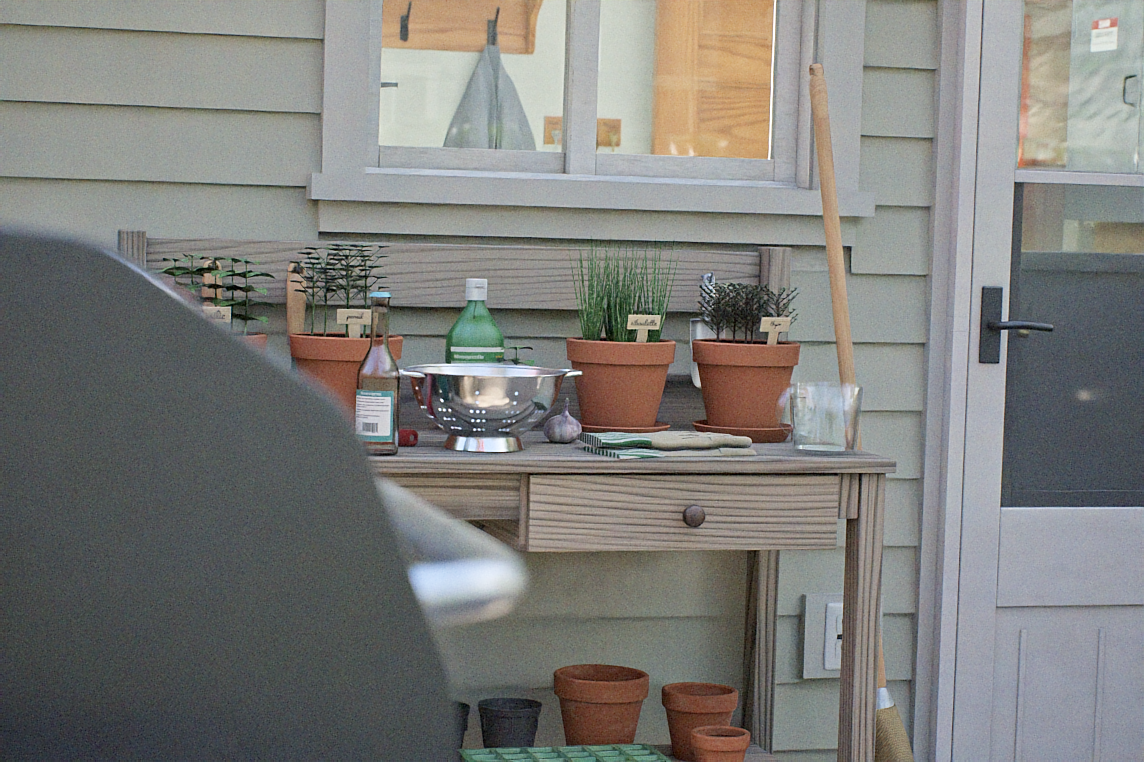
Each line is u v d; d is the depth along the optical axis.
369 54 4.021
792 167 4.198
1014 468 4.221
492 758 3.695
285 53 3.883
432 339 3.982
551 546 3.528
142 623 0.955
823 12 4.102
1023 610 4.250
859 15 4.110
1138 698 4.322
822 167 3.784
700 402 4.063
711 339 3.960
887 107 4.157
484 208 3.967
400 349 3.715
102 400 0.945
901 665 4.237
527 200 3.955
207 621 0.962
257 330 3.895
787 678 4.181
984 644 4.225
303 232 3.907
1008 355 4.202
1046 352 4.222
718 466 3.574
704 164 4.155
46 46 3.784
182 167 3.847
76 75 3.795
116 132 3.821
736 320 3.905
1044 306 4.214
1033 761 4.276
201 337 0.953
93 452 0.946
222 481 0.960
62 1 3.781
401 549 0.981
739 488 3.598
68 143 3.801
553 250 3.977
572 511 3.532
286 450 0.966
